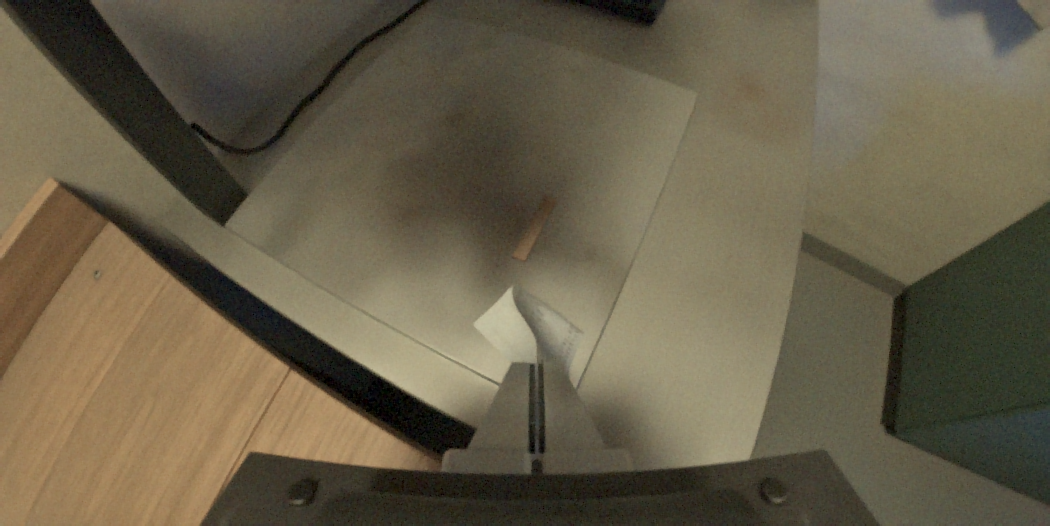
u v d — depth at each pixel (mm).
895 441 1028
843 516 66
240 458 208
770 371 298
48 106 209
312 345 713
